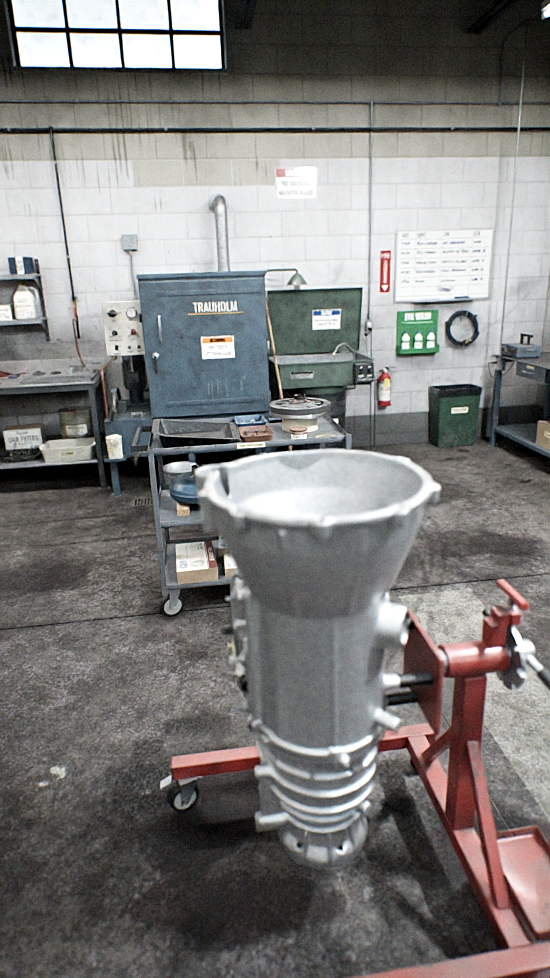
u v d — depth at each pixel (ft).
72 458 16.297
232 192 16.910
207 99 16.129
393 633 4.196
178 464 15.722
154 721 7.731
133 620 10.054
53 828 6.258
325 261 17.852
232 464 4.608
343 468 4.888
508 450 18.801
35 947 5.139
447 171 17.557
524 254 18.635
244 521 3.669
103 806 6.501
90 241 16.787
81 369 16.251
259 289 14.758
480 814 4.913
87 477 17.544
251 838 6.073
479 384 19.727
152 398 15.196
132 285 17.285
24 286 16.468
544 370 16.027
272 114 16.456
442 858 5.800
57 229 16.568
